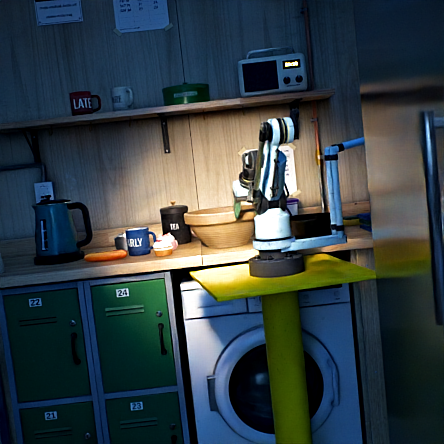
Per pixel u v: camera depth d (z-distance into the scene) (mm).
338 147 1889
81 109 2541
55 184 2717
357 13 1603
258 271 1889
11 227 2731
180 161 2721
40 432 2278
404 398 1559
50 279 2203
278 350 1920
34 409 2272
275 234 1883
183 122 2705
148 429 2290
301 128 2720
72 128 2696
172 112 2539
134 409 2281
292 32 2680
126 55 2672
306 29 2642
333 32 2684
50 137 2698
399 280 1492
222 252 2222
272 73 2575
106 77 2679
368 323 2277
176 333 2258
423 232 1287
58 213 2376
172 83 2688
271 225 1881
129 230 2347
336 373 2230
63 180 2717
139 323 2251
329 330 2307
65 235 2383
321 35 2684
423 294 1330
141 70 2680
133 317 2249
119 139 2706
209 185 2734
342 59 2696
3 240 2735
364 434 2370
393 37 1342
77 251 2419
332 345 2313
